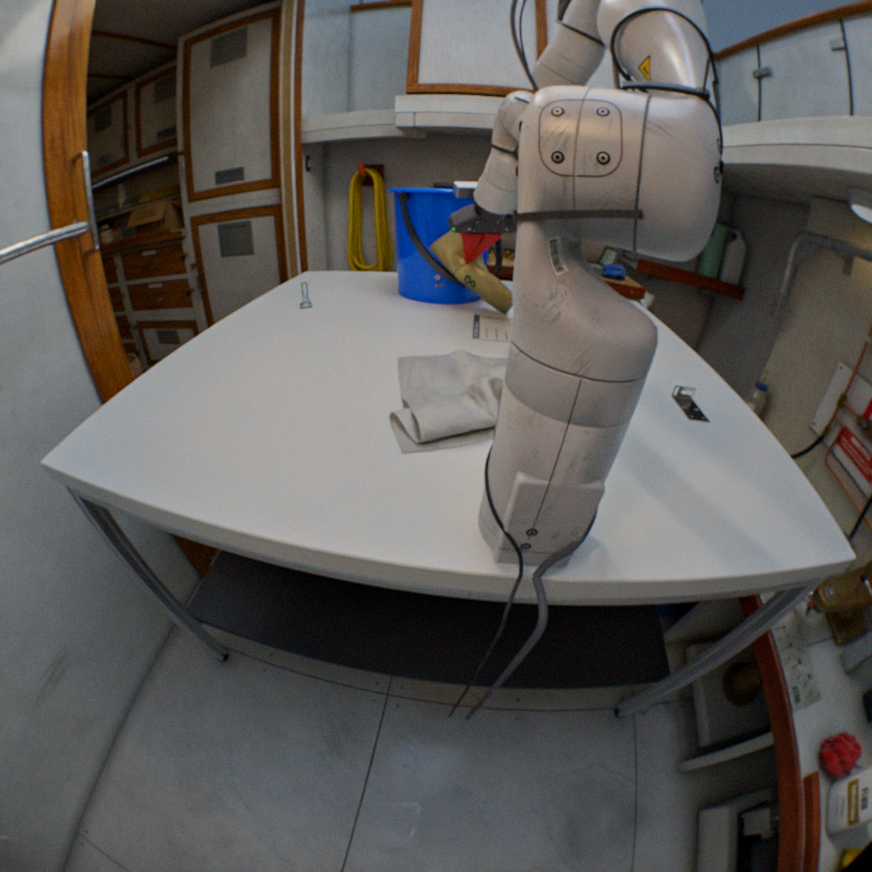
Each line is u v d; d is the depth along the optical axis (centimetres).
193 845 32.3
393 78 135.0
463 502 33.8
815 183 43.2
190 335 179.0
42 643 38.8
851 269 45.1
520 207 16.1
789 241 80.0
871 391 42.0
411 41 76.0
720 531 29.0
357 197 139.4
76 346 51.2
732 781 37.5
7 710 24.3
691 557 26.9
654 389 53.4
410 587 32.0
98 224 197.7
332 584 76.5
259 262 150.2
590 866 31.2
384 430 42.9
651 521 31.0
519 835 41.8
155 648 72.6
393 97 141.4
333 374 54.1
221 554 80.4
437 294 82.3
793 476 34.6
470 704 71.1
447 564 28.2
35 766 23.2
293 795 49.5
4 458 36.9
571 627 66.9
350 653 63.1
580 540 25.3
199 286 157.3
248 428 42.6
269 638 64.1
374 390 50.4
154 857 25.4
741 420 46.4
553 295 17.3
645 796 43.4
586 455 21.0
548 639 65.1
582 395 18.9
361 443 40.8
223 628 64.4
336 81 126.0
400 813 48.1
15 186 28.2
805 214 68.0
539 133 13.4
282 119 105.7
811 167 29.9
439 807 49.4
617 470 37.4
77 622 49.3
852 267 44.6
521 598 30.7
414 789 53.2
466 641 65.8
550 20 65.5
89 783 34.3
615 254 119.2
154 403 46.9
